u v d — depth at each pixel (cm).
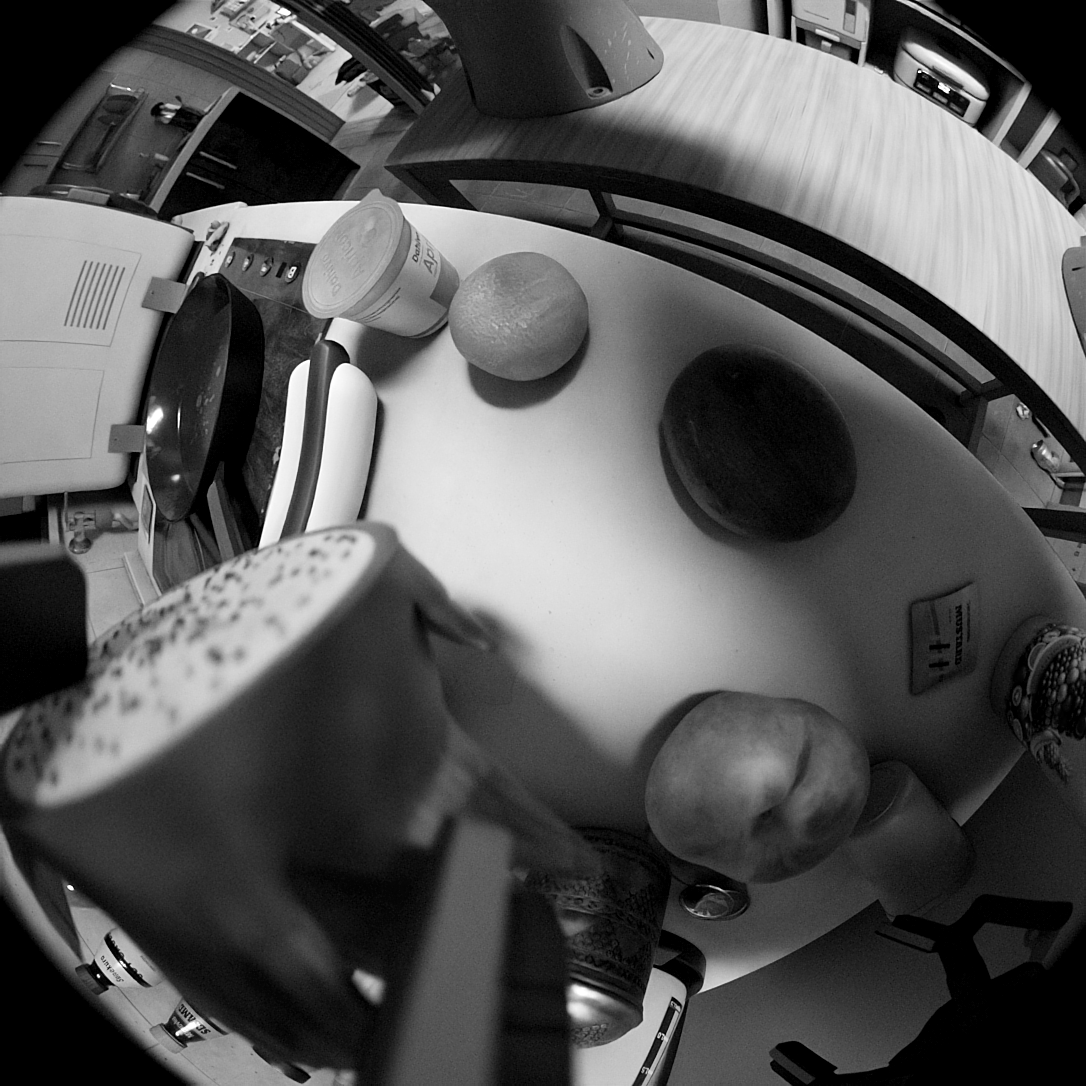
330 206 23.6
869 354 78.6
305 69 135.6
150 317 35.4
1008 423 63.2
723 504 14.8
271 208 26.8
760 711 12.9
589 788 21.1
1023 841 8.0
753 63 18.4
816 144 19.6
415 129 32.6
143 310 33.4
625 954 12.2
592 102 25.0
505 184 104.9
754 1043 12.1
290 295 24.9
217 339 28.7
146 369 40.8
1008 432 63.6
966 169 12.6
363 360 23.1
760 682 17.4
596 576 19.6
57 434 27.6
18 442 20.0
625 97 24.5
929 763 14.1
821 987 13.8
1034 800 9.4
